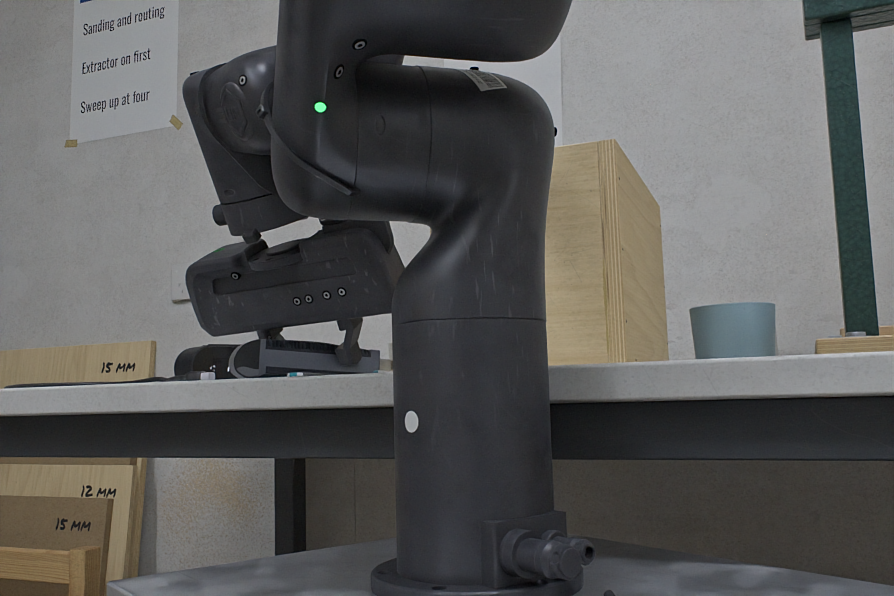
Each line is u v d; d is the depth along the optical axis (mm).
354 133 453
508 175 476
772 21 1232
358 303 686
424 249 493
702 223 1246
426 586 446
